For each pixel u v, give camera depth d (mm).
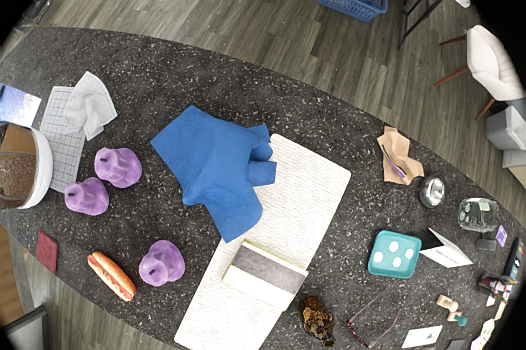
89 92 582
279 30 1526
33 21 1400
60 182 585
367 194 586
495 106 1419
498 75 1039
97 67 593
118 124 590
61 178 585
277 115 590
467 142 1513
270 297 560
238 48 1523
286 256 580
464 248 583
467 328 577
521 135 1208
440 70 1523
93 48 595
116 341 1486
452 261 533
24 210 586
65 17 1537
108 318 1490
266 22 1527
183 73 592
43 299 1490
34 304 1488
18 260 1278
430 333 577
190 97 591
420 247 566
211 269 579
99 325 1489
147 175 587
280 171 583
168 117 590
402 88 1519
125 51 594
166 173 587
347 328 580
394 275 567
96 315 1490
